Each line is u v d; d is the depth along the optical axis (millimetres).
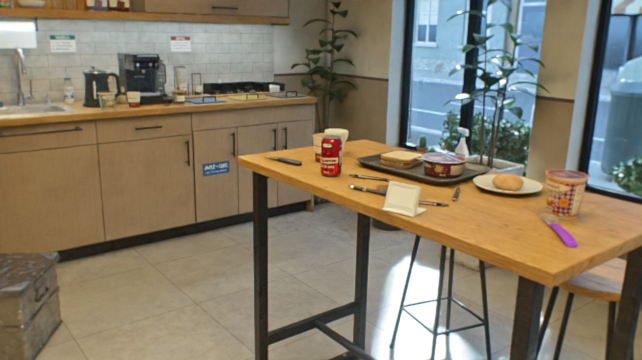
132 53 3596
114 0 3576
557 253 1155
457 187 1634
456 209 1431
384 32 4312
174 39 4043
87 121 3250
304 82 4443
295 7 4622
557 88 3268
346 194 1543
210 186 3831
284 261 3475
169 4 3728
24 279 2364
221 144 3814
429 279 3262
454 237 1243
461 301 3002
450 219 1353
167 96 3795
